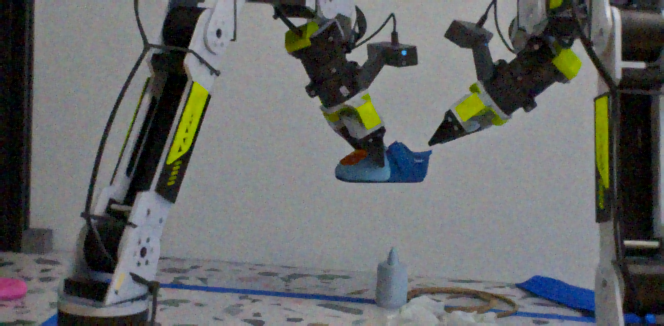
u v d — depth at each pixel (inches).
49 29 79.11
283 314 66.08
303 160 78.14
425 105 76.91
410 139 77.24
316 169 78.11
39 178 80.20
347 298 70.67
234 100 78.24
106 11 78.58
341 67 63.01
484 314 61.70
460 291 73.51
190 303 67.57
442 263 77.82
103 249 49.88
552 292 73.69
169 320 63.62
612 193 47.94
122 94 52.41
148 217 51.01
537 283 75.04
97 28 78.75
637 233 50.23
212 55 53.76
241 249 79.19
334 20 63.73
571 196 76.48
